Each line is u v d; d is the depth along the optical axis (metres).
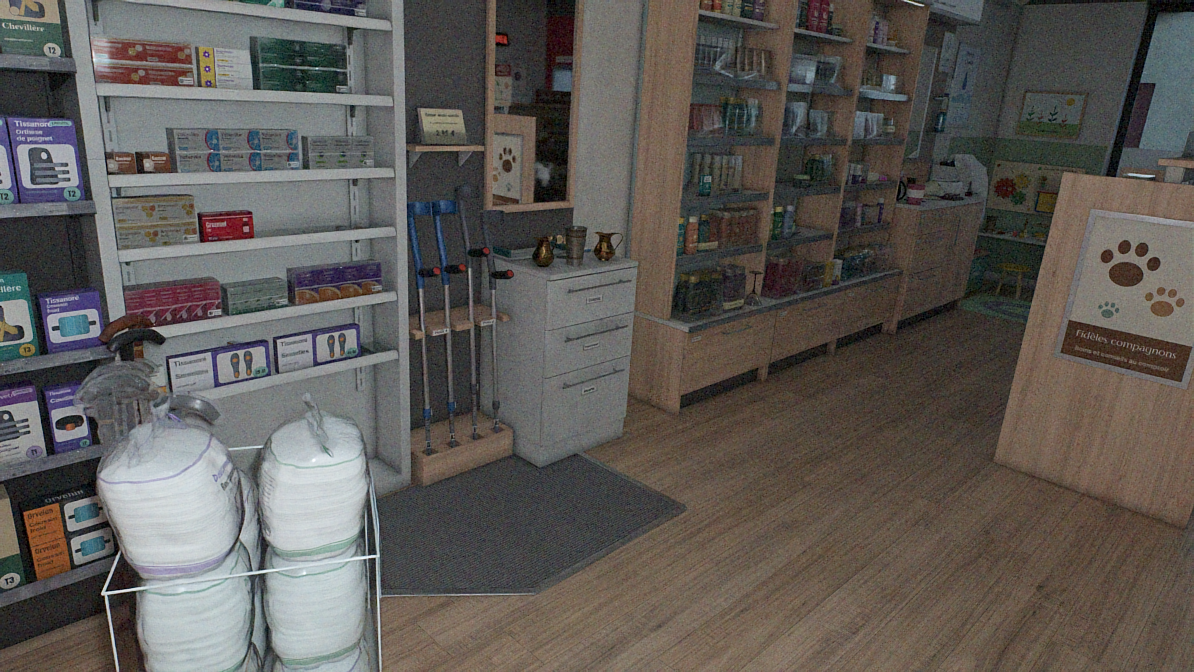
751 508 2.918
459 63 2.846
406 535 2.596
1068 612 2.420
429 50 2.745
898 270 5.161
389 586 2.330
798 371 4.452
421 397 3.118
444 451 2.954
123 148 2.134
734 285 3.838
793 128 4.117
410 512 2.736
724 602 2.362
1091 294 3.054
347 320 2.767
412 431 3.105
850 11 4.323
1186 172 2.825
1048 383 3.224
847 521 2.870
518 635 2.163
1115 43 6.237
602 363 3.212
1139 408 3.006
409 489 2.889
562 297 2.942
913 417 3.888
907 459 3.414
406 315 2.717
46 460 1.977
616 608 2.302
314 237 2.407
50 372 2.142
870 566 2.596
